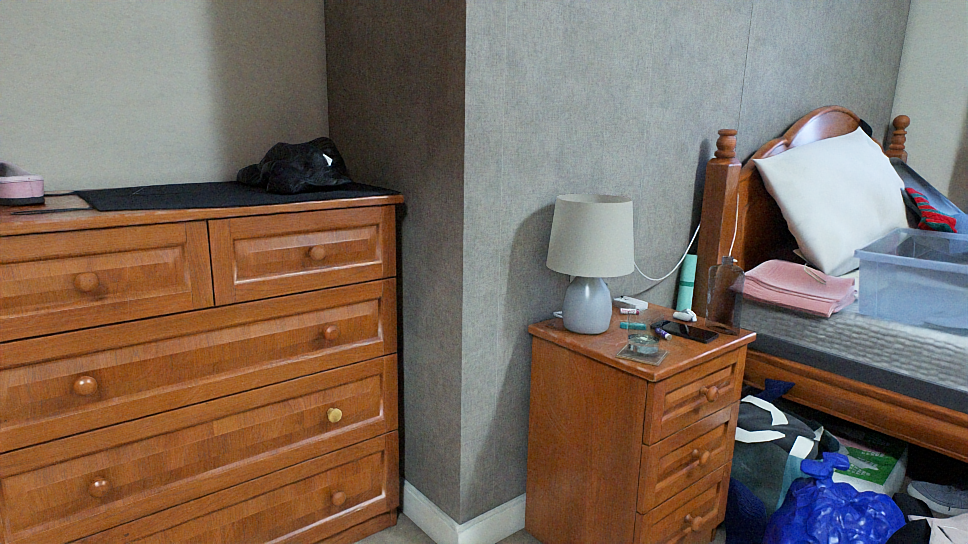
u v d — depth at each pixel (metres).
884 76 2.696
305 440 1.452
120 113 1.480
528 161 1.457
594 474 1.451
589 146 1.581
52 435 1.112
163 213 1.145
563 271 1.409
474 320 1.449
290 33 1.695
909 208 2.193
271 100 1.699
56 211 1.111
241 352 1.305
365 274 1.458
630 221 1.405
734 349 1.474
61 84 1.397
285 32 1.686
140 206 1.179
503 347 1.529
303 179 1.396
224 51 1.598
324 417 1.466
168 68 1.525
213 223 1.215
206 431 1.295
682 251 1.955
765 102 2.096
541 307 1.588
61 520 1.154
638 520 1.367
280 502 1.437
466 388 1.477
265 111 1.695
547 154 1.492
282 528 1.457
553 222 1.450
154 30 1.490
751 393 2.449
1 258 1.014
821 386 1.761
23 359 1.061
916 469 2.026
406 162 1.518
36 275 1.051
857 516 1.283
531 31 1.384
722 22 1.844
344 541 1.604
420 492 1.690
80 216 1.072
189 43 1.544
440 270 1.467
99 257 1.110
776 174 1.901
